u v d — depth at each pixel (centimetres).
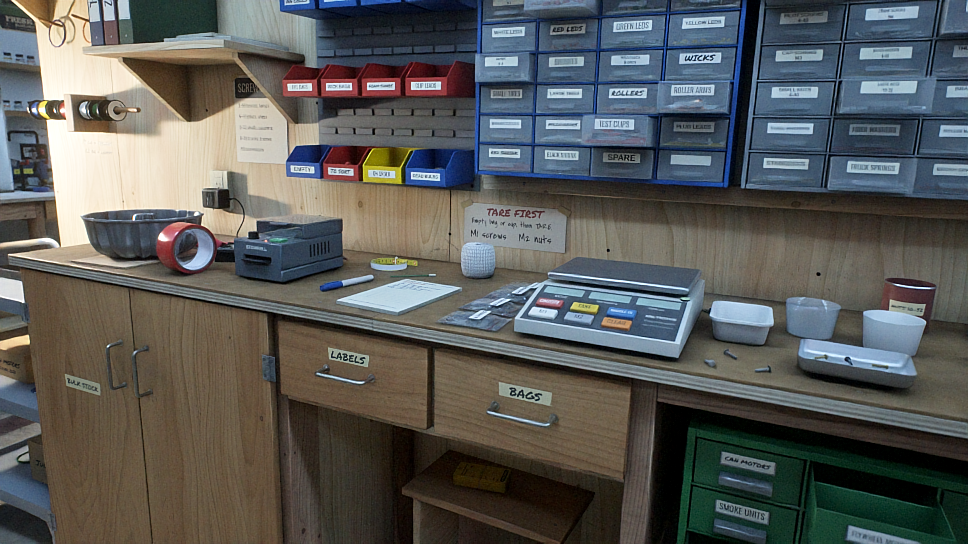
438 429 106.2
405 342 107.2
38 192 321.1
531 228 145.4
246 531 131.4
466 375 101.9
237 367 123.9
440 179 137.0
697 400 88.1
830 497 82.5
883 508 80.0
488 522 129.1
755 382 82.2
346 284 127.4
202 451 132.9
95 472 151.3
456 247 154.9
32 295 149.7
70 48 202.9
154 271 136.7
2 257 368.4
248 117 175.9
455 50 145.6
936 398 78.4
